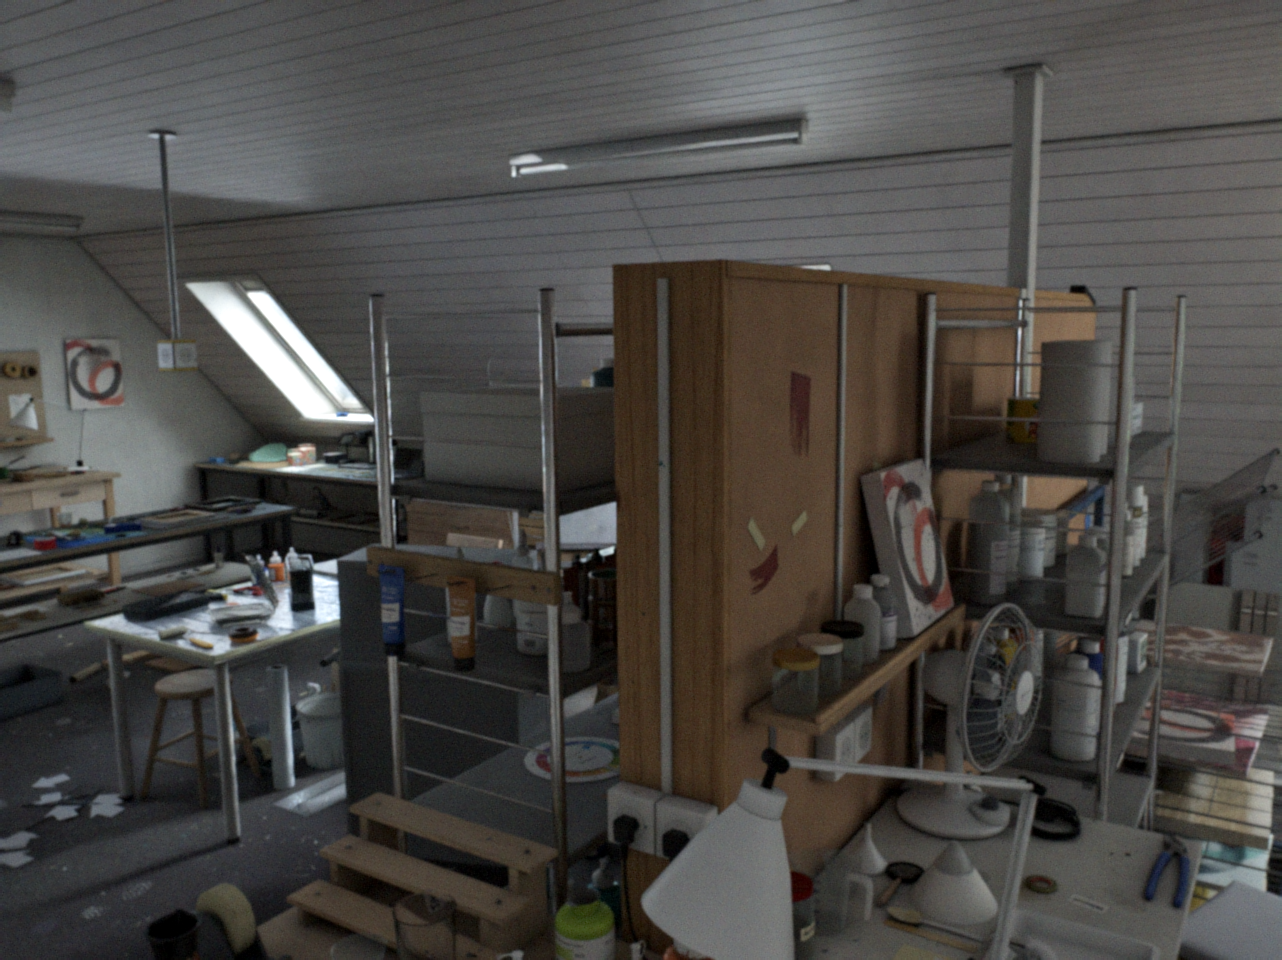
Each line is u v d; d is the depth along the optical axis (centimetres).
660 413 150.5
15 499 653.4
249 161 423.1
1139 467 212.8
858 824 204.2
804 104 325.5
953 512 243.1
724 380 145.8
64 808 409.5
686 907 105.9
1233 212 389.3
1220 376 452.0
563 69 277.5
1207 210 392.7
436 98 310.9
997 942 127.7
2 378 711.9
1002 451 227.7
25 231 704.2
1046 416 209.5
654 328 150.2
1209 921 247.3
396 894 180.8
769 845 108.2
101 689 548.5
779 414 161.7
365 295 661.7
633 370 153.0
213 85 290.3
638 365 152.4
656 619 156.4
